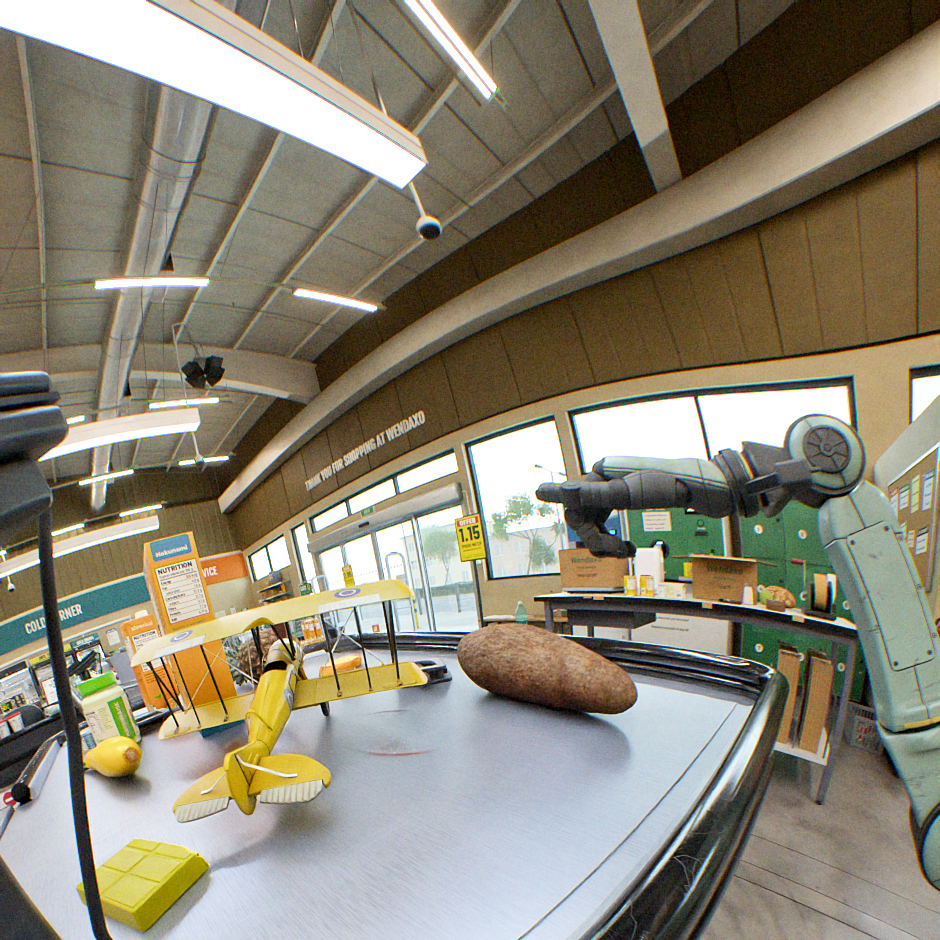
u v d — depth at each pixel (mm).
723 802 146
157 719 714
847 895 703
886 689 124
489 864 205
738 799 147
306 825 281
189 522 9304
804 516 1341
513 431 3459
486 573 4929
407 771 324
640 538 2551
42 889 272
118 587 8845
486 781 284
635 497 223
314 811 296
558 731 336
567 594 1995
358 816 277
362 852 239
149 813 359
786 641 2012
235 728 564
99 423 1434
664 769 243
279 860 249
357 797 302
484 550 2261
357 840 252
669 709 334
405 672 427
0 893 83
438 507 4927
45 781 590
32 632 7931
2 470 61
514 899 179
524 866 197
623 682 301
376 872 220
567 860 192
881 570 95
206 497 9268
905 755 119
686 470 186
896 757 128
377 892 206
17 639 7751
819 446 86
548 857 198
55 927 224
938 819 93
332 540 6882
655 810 207
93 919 134
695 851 128
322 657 1055
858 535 99
